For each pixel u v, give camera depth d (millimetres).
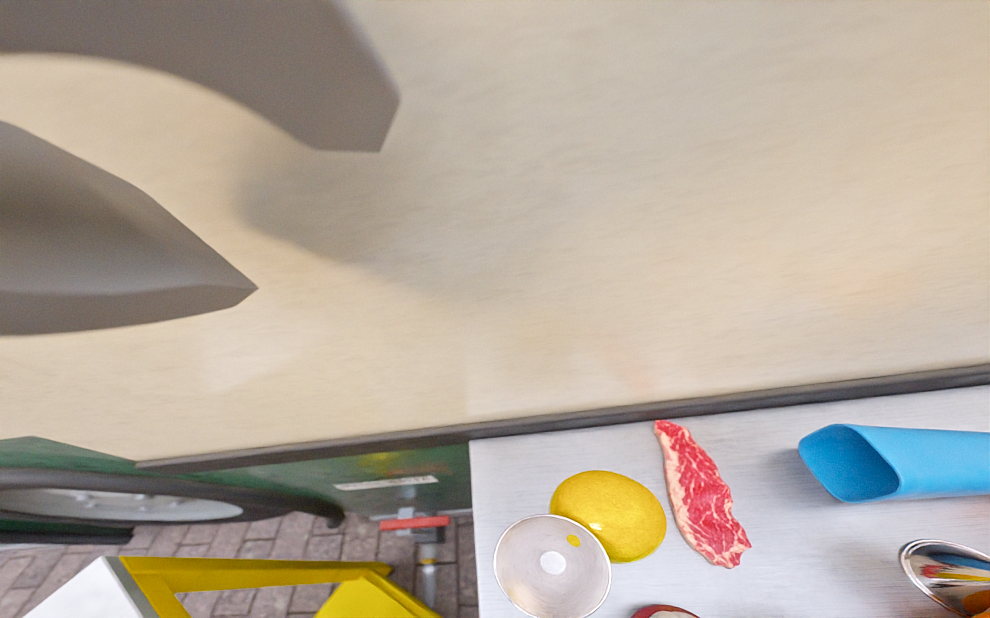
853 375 282
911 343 242
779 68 101
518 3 87
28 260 60
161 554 928
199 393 255
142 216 91
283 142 112
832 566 217
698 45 96
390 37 91
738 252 162
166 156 114
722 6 89
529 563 216
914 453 207
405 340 210
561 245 153
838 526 232
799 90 106
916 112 113
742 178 130
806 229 152
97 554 967
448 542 808
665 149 120
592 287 178
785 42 96
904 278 183
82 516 759
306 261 154
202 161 116
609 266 166
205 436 329
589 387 277
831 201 141
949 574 193
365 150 81
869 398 293
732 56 98
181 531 969
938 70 104
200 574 370
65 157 88
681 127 114
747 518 245
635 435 310
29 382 231
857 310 205
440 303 183
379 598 629
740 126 114
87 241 72
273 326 192
